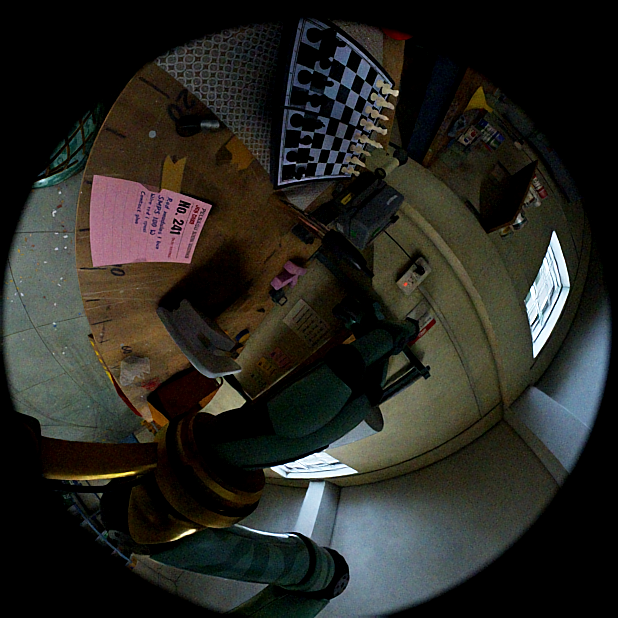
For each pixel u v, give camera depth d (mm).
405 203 401
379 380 59
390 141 331
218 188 118
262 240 286
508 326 296
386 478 852
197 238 152
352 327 104
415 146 242
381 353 51
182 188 83
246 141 79
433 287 504
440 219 357
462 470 364
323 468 1246
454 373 526
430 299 514
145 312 154
